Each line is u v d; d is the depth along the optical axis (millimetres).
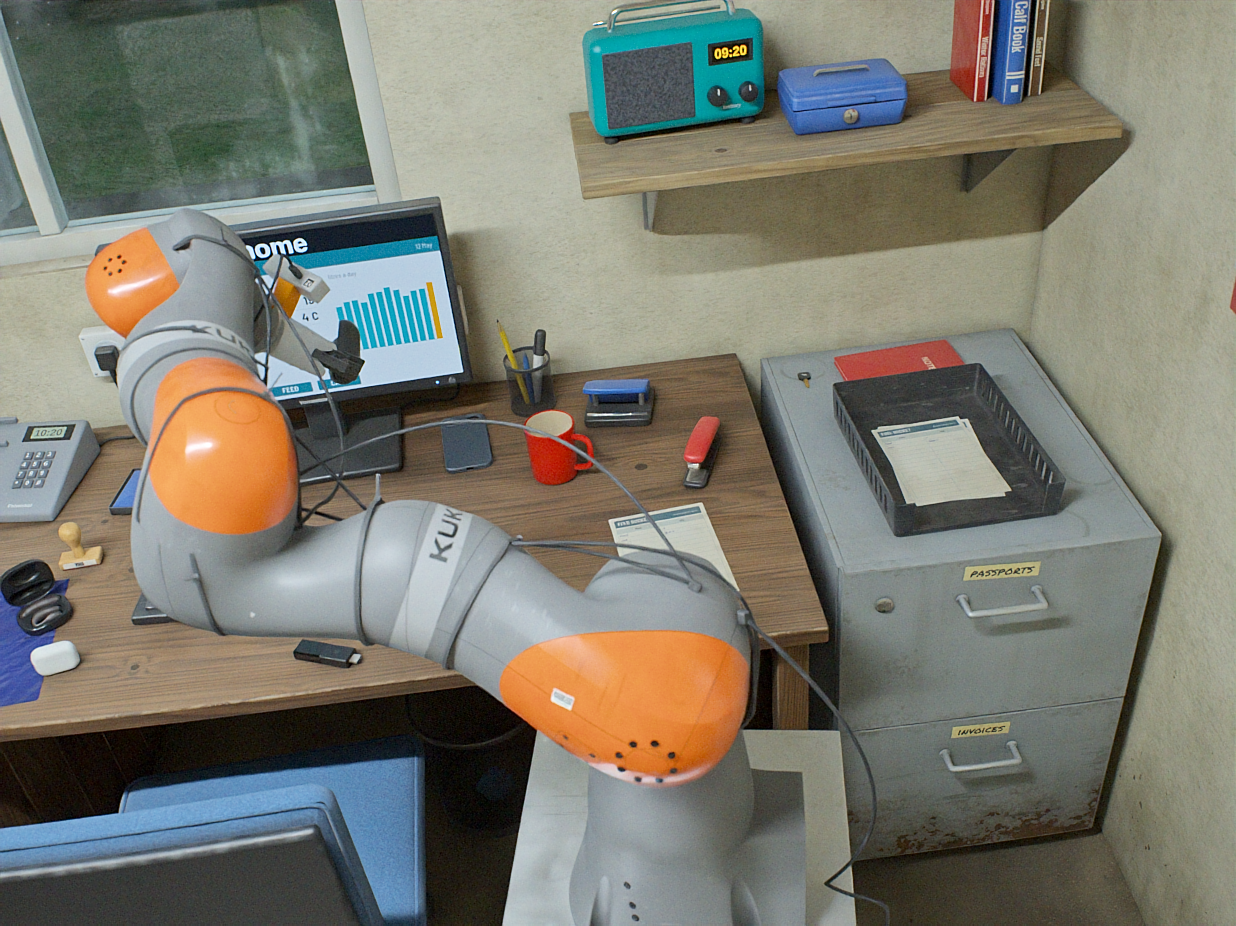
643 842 1161
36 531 1942
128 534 1914
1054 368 2142
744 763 1201
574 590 1052
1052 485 1744
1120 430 1905
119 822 1245
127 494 1980
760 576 1700
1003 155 1863
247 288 1290
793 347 2215
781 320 2180
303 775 1838
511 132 1939
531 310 2126
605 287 2112
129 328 1298
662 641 1022
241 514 1005
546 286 2101
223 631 1083
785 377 2159
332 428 2055
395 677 1602
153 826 1242
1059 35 1920
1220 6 1440
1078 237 1974
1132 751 1995
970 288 2175
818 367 2176
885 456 1932
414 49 1852
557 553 1781
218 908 1299
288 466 1028
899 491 1856
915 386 2031
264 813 1250
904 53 1918
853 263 2126
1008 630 1808
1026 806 2058
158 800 1820
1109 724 1953
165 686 1627
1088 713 1932
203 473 986
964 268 2151
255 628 1069
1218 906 1718
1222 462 1599
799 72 1776
